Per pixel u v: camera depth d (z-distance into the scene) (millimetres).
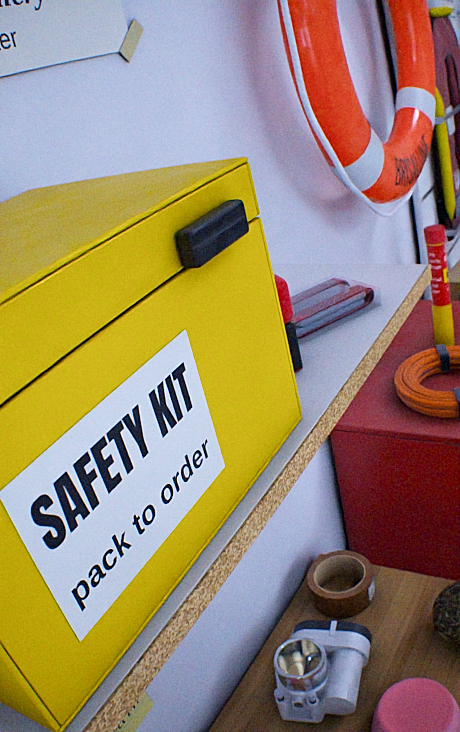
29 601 268
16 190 531
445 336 1194
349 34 1099
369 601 967
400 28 1117
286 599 1037
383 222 1287
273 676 893
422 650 872
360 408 1102
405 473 1056
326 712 812
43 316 269
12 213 419
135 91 645
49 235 323
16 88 517
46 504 275
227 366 396
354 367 544
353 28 1114
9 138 518
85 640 300
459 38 1700
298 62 757
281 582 1015
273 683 882
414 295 663
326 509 1143
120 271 308
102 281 298
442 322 1181
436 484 1035
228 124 795
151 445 337
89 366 295
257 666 915
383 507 1122
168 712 775
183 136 720
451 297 1513
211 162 407
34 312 264
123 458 318
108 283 302
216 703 874
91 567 302
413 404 1045
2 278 270
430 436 992
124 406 317
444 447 989
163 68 678
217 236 355
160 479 345
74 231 317
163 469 347
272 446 453
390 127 1299
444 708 727
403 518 1111
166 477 350
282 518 999
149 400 333
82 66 578
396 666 859
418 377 1125
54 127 559
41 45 528
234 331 401
